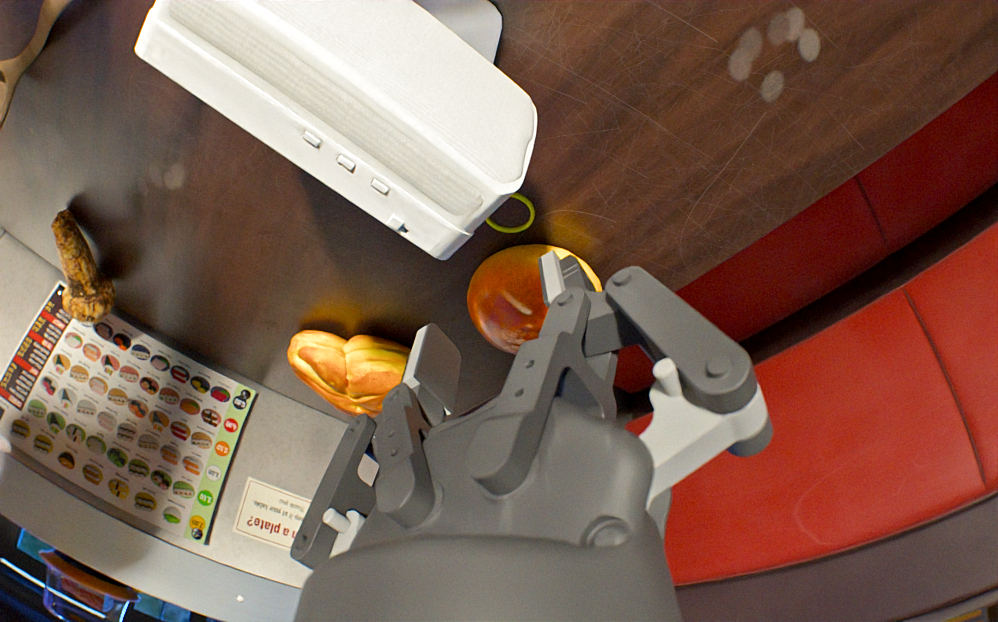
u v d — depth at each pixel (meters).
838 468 0.540
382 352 0.390
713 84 0.211
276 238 0.320
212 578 0.363
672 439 0.082
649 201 0.276
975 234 0.509
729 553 0.616
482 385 0.468
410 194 0.144
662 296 0.106
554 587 0.050
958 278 0.483
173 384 0.443
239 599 0.370
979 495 0.344
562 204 0.283
